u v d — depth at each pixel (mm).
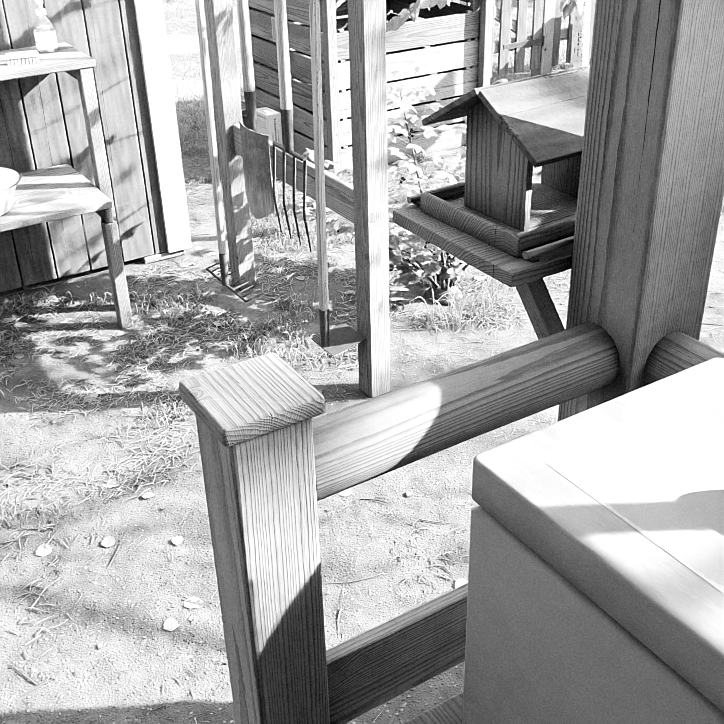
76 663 2026
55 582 2239
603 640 682
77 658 2038
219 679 1979
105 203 3086
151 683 1968
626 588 642
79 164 3478
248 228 3467
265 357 1009
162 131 3573
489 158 1274
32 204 3082
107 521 2426
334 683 1204
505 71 5936
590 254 1184
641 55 1028
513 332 3229
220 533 1028
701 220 1130
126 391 2956
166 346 3208
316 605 1074
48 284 3631
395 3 5293
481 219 1256
